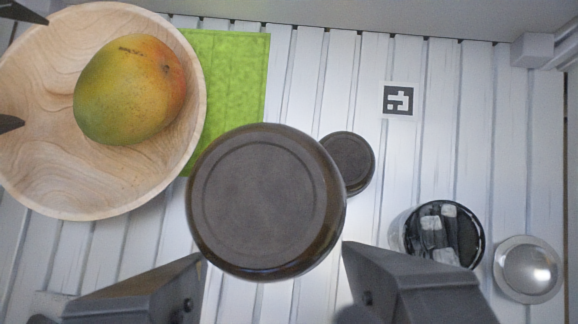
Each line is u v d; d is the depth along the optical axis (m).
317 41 0.571
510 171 0.520
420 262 0.133
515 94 0.539
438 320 0.106
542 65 0.534
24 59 0.534
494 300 0.491
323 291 0.504
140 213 0.537
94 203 0.498
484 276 0.508
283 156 0.177
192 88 0.519
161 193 0.541
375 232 0.526
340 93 0.554
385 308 0.128
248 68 0.565
